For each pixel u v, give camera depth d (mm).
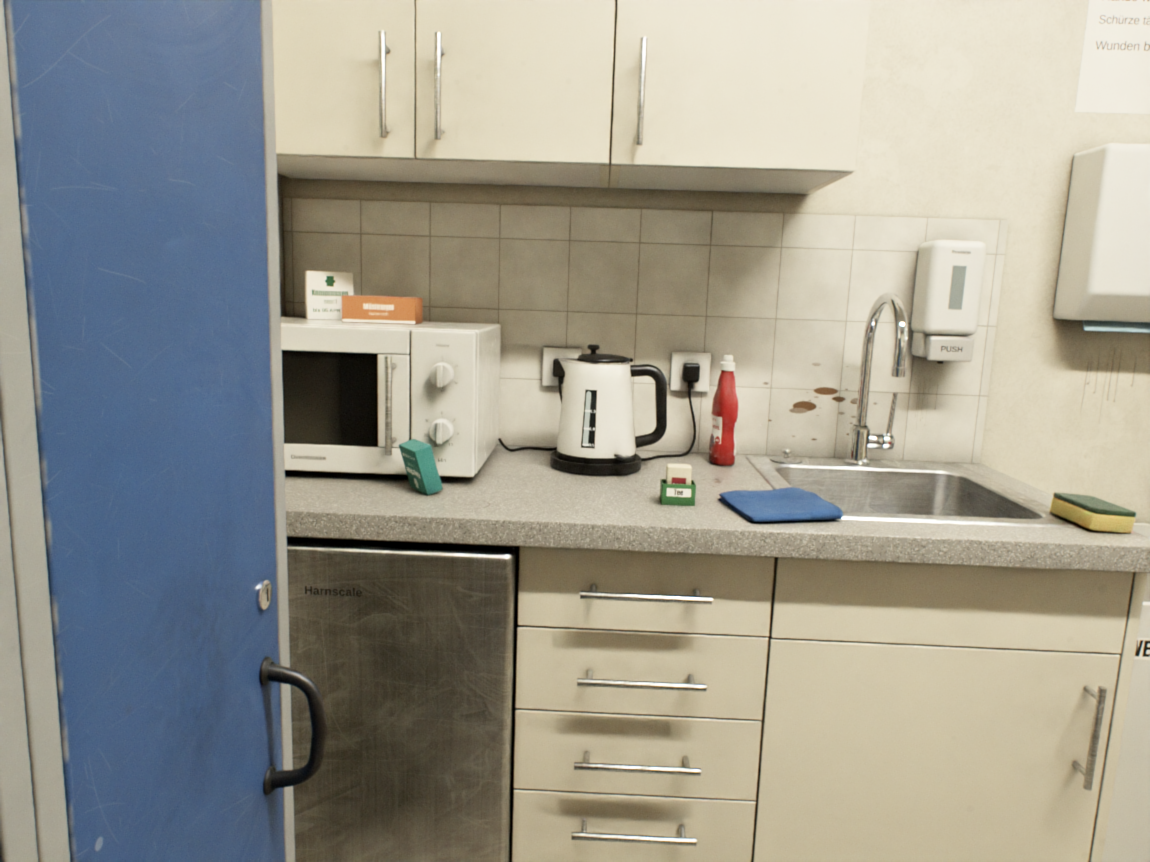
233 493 555
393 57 1409
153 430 452
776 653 1303
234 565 561
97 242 395
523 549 1288
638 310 1788
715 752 1335
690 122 1410
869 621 1289
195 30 480
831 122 1402
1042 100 1695
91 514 399
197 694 515
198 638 513
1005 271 1755
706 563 1282
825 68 1388
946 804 1336
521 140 1424
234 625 564
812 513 1280
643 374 1606
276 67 1418
